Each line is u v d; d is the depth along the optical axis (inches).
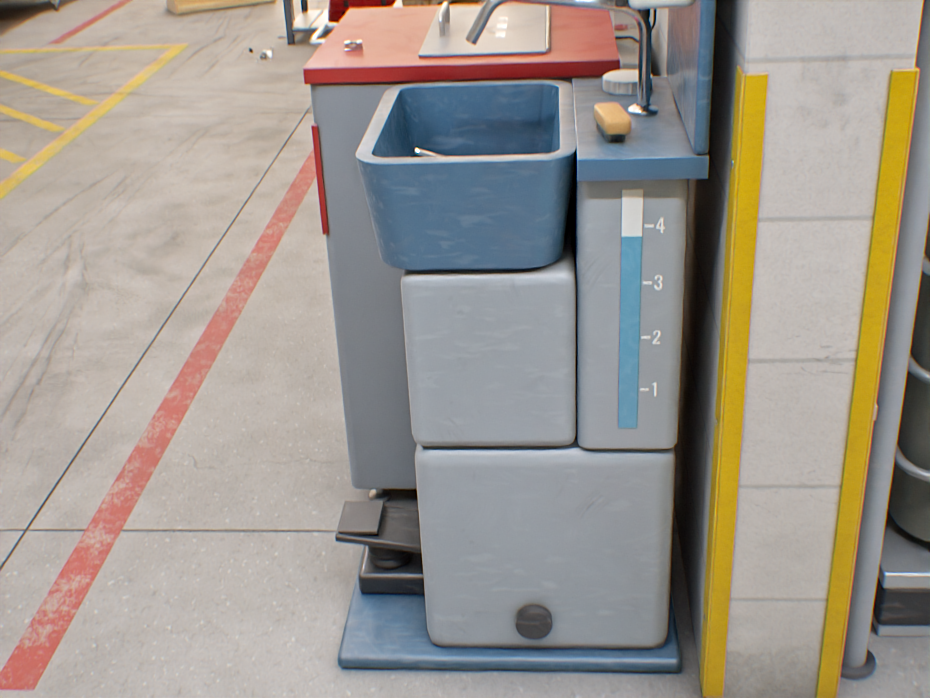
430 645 77.36
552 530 71.95
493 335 66.17
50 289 136.60
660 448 68.85
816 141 56.92
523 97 74.85
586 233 63.07
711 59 57.68
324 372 115.03
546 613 74.21
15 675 78.28
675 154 60.31
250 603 83.91
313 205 158.30
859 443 64.17
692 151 60.62
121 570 88.05
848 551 67.44
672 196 61.75
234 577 86.68
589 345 66.06
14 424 108.58
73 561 89.29
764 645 71.14
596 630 75.25
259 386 113.05
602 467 69.65
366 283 84.54
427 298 65.40
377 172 61.62
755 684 72.57
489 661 76.09
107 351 121.35
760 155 57.26
